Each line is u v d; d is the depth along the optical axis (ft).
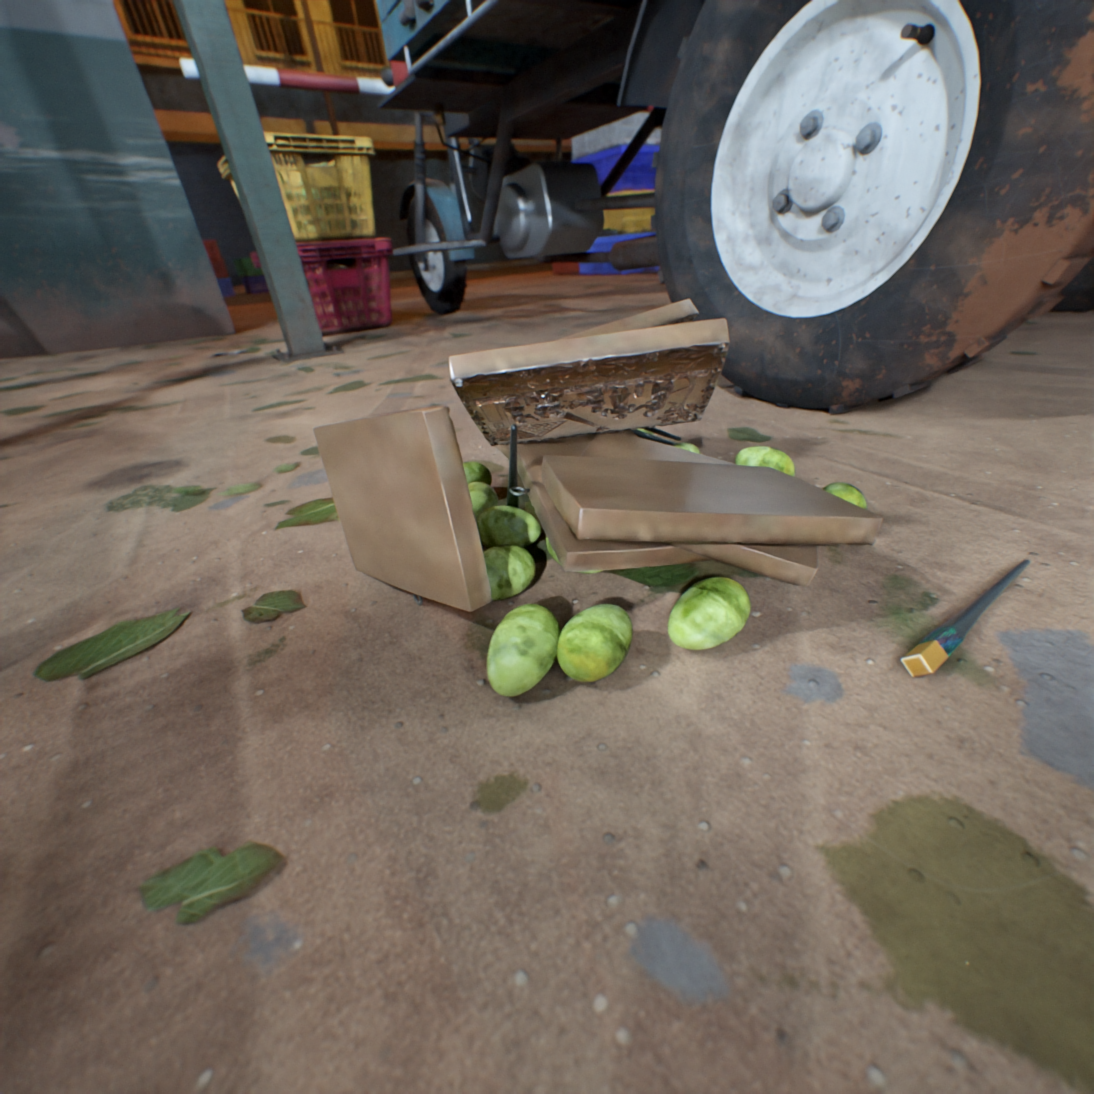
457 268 8.346
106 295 8.131
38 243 7.598
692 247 2.657
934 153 1.916
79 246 7.815
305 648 1.234
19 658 1.296
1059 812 0.763
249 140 4.855
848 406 2.378
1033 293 1.762
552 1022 0.598
